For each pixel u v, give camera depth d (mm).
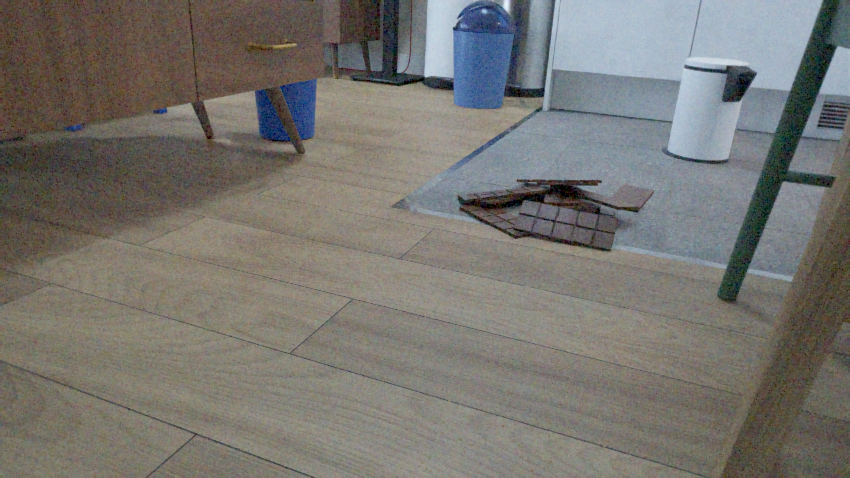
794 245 1157
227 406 639
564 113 2377
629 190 1421
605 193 1412
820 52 775
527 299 898
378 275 950
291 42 1356
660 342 802
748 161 1775
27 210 1138
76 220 1103
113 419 612
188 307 829
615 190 1438
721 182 1548
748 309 901
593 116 2345
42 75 861
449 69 2786
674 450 609
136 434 594
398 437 607
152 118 1937
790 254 1113
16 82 829
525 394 683
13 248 979
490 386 694
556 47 2311
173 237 1051
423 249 1054
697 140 1716
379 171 1494
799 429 648
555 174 1544
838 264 447
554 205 1205
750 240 883
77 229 1064
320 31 1494
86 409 624
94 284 878
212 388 666
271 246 1035
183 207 1192
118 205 1186
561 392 689
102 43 941
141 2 993
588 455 596
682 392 700
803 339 474
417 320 825
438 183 1423
